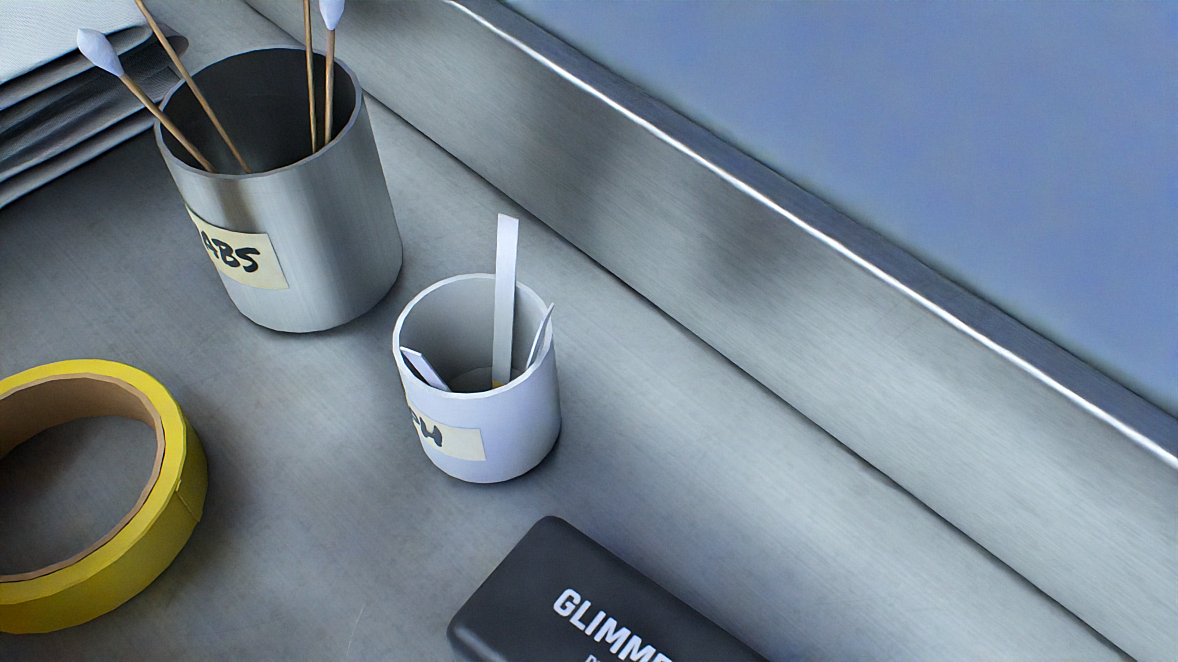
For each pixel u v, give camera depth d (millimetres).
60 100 459
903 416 335
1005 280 294
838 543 349
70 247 445
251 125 409
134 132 485
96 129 472
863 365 335
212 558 353
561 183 412
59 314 422
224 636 336
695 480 366
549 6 380
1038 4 237
